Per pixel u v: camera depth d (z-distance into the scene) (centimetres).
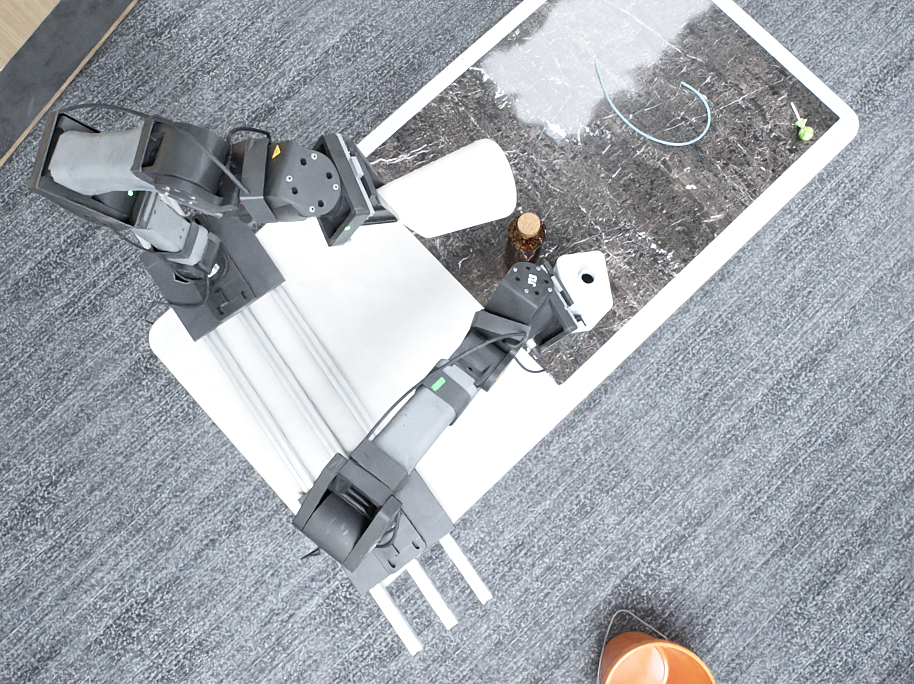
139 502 191.0
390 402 120.6
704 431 191.9
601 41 130.2
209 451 192.8
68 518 190.6
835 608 184.3
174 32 212.2
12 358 197.6
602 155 126.8
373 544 74.3
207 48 211.3
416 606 185.9
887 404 192.3
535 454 191.6
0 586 188.0
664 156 126.6
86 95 209.5
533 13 131.2
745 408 192.7
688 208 125.0
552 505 189.4
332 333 122.5
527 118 128.0
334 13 212.4
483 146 86.7
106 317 199.0
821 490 189.0
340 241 78.3
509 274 85.2
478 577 114.0
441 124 128.1
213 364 122.0
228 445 193.0
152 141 66.3
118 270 201.0
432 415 78.9
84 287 200.4
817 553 186.5
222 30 212.1
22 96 196.9
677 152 126.7
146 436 193.7
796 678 181.8
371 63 209.7
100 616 186.5
